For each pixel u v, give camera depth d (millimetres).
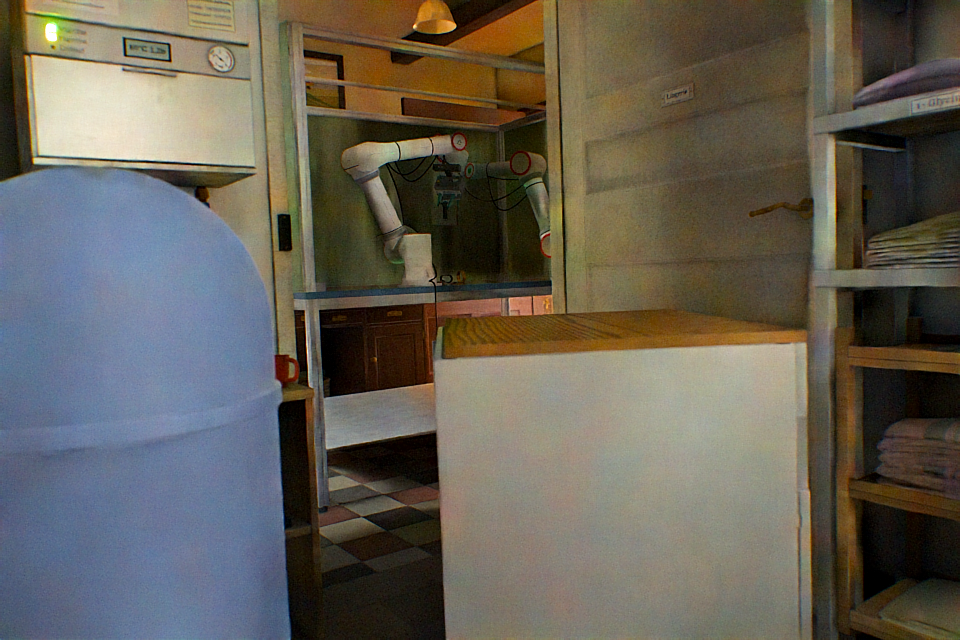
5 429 801
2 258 813
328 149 4204
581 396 1240
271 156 1966
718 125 2030
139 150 1492
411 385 4700
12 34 1549
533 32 5058
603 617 1267
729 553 1270
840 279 1532
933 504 1429
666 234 2200
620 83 2329
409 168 4514
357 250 4323
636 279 2325
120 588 839
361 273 4350
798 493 1267
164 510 863
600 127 2401
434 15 3695
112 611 836
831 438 1584
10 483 805
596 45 2403
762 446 1260
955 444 1454
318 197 4197
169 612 869
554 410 1240
